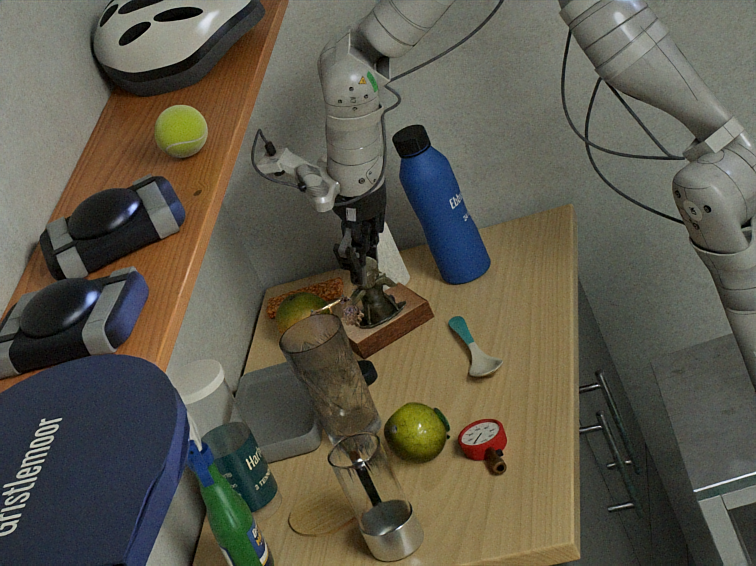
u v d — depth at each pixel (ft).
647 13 7.161
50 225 7.158
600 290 9.240
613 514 8.057
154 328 6.259
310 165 8.157
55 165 7.763
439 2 7.455
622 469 7.858
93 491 5.307
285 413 8.328
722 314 9.143
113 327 6.200
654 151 8.838
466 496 7.264
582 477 7.697
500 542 6.924
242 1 8.182
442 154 8.600
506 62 8.808
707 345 7.959
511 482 7.216
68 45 8.280
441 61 8.883
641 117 8.775
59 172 7.778
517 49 8.766
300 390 8.446
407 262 9.141
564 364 7.766
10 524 5.346
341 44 7.743
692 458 7.340
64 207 7.569
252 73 7.971
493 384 7.868
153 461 5.307
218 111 7.755
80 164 7.918
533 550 6.806
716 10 8.457
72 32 8.367
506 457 7.373
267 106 9.207
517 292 8.438
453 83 8.920
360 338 8.495
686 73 7.122
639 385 9.432
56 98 7.982
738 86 8.596
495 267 8.722
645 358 9.354
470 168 9.103
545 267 8.523
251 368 8.897
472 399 7.838
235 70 8.095
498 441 7.393
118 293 6.357
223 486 7.286
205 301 8.867
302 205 9.414
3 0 7.786
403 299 8.636
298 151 9.281
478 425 7.537
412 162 8.529
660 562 8.735
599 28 7.154
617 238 9.089
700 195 7.047
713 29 8.500
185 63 8.138
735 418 7.442
